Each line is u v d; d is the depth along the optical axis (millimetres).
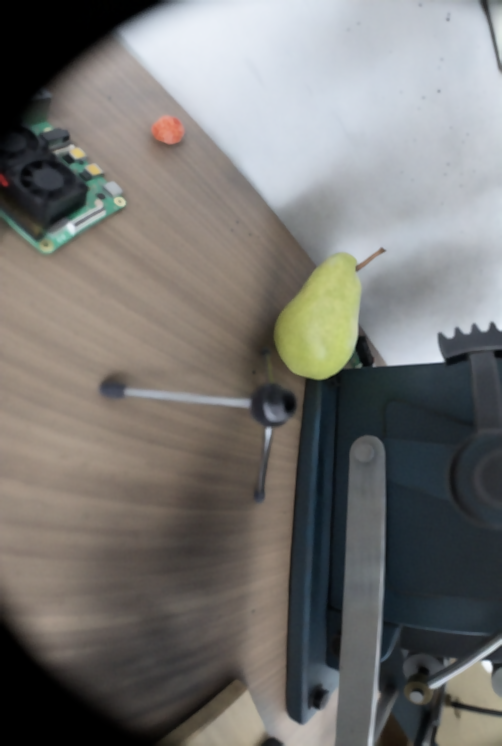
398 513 142
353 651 86
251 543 118
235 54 81
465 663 69
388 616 111
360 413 195
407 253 277
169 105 91
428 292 338
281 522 144
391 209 222
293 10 55
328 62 94
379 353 473
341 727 59
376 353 451
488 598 89
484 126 125
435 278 311
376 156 170
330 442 191
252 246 172
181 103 107
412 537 130
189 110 115
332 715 106
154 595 62
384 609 115
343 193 208
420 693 66
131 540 64
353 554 117
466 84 96
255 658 85
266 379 121
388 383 193
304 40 77
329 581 144
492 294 324
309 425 183
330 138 155
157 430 88
